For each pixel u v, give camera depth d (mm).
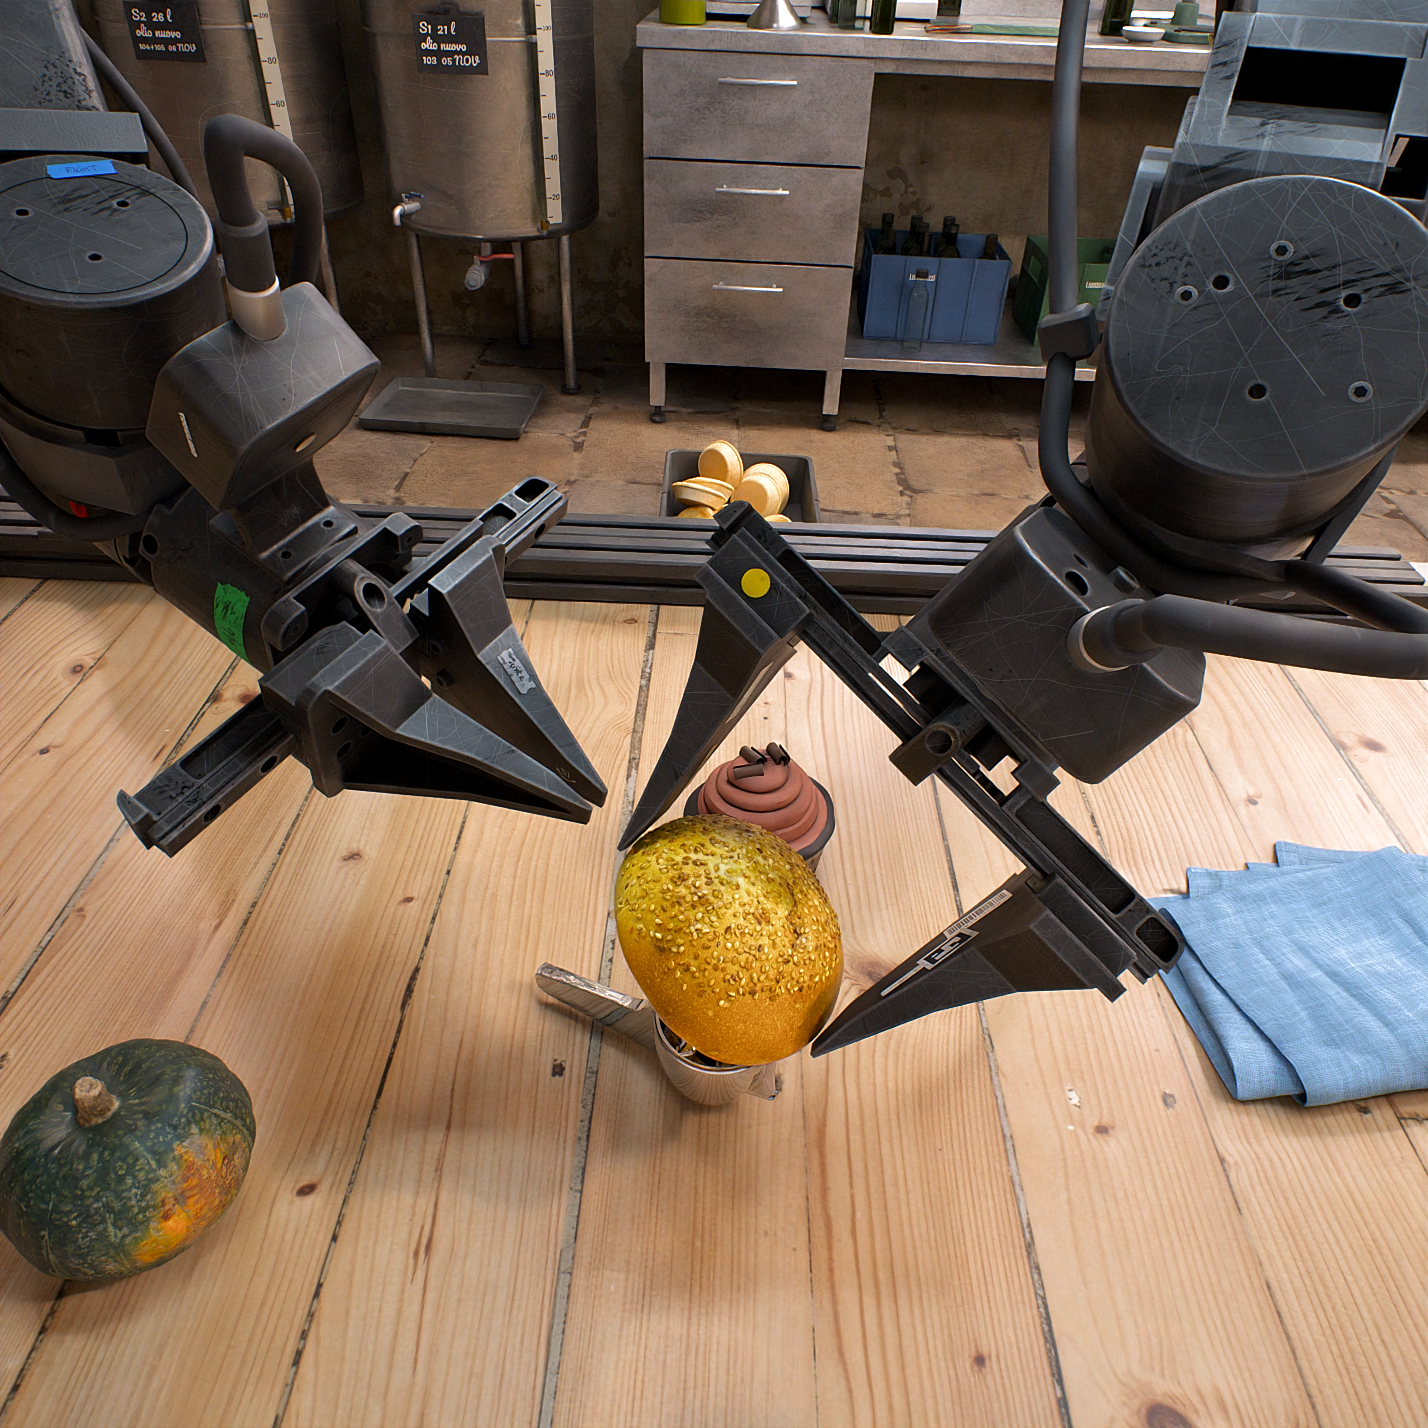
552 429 2771
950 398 3045
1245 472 199
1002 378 3193
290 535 304
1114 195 3021
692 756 292
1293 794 527
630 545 644
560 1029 403
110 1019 400
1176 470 208
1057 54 283
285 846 475
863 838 492
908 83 2875
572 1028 404
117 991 410
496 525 358
